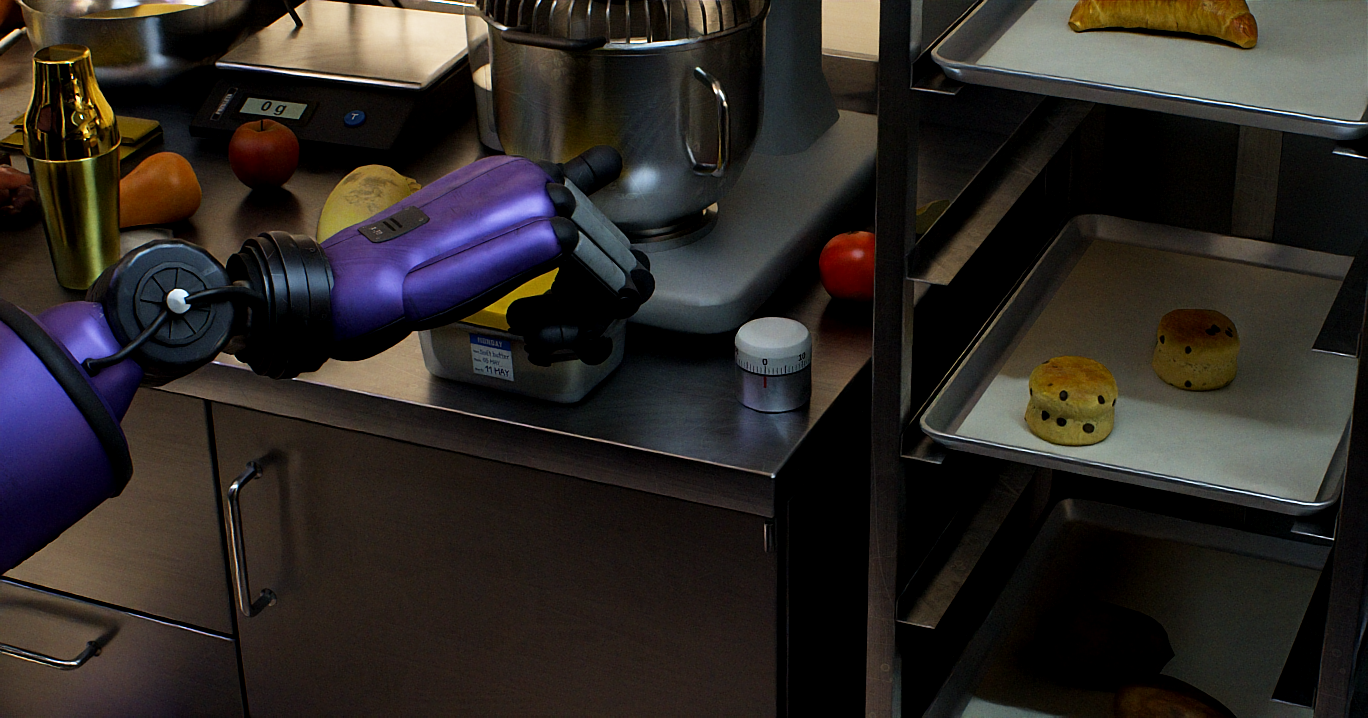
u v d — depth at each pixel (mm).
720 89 2039
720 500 1958
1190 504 2710
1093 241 2297
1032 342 2111
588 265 1567
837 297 2182
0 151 2490
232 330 1488
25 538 1411
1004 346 2102
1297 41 1897
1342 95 1796
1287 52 1875
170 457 2163
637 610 2050
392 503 2093
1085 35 1897
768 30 2326
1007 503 2178
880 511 1970
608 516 2017
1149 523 2428
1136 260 2262
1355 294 1858
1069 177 2302
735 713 2061
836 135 2416
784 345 1994
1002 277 2460
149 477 2183
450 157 2484
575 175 1696
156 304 1462
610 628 2069
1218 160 2522
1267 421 1994
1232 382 2053
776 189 2296
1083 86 1759
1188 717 2052
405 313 1528
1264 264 2258
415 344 2116
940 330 2288
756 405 2015
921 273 1876
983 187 2021
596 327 1600
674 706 2082
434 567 2108
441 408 2019
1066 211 2318
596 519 2023
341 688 2212
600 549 2035
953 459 2410
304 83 2529
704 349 2117
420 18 2654
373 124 2468
